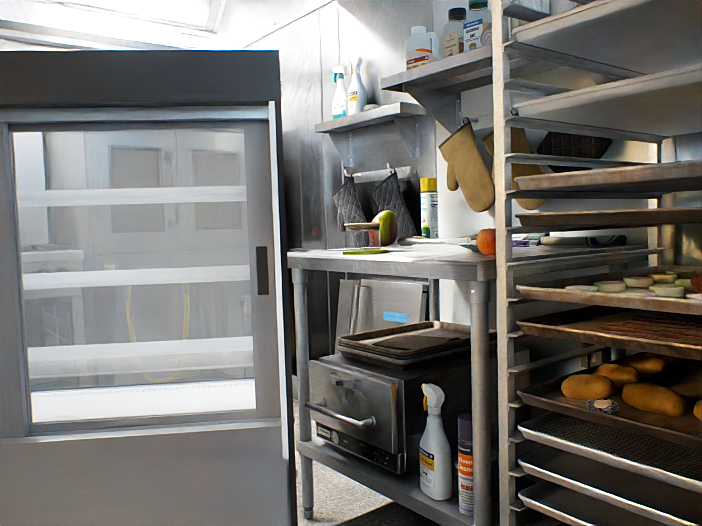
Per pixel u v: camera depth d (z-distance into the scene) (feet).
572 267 4.962
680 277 4.963
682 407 3.766
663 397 3.809
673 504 3.689
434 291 7.713
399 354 5.706
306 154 10.437
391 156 8.719
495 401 6.229
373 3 8.810
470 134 7.248
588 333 3.741
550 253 4.847
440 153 7.967
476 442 4.570
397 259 4.887
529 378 6.582
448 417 5.793
